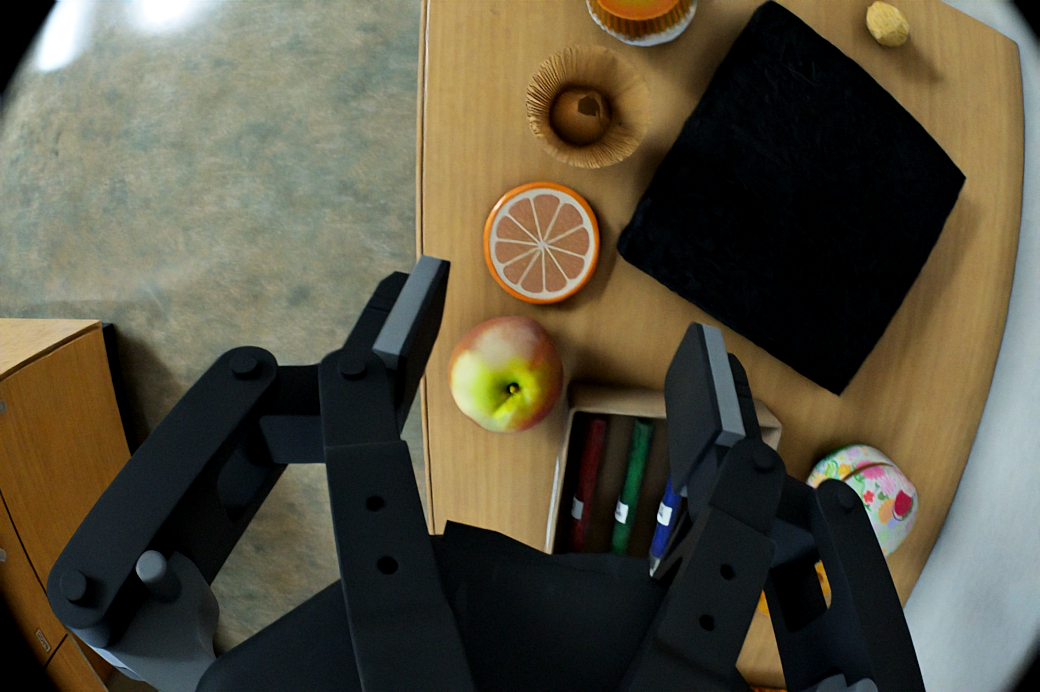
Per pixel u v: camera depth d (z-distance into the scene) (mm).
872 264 331
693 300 344
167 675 53
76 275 1287
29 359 931
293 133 1174
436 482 422
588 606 70
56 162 1169
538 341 331
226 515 81
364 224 1245
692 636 63
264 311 1317
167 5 1042
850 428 403
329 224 1246
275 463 95
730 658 61
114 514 60
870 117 300
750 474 94
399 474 73
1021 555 312
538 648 64
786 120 304
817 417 400
